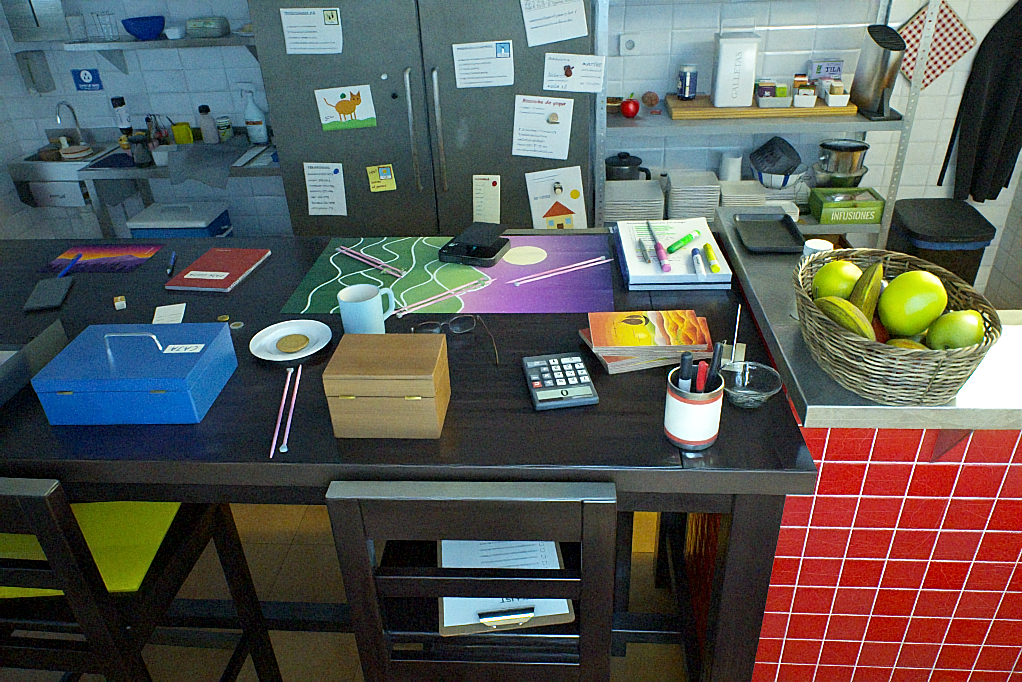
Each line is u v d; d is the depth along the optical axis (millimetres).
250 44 3191
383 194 2969
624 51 3265
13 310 1596
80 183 3485
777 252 1559
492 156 2860
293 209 3029
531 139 2816
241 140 3500
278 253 1806
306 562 2423
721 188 3174
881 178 3502
